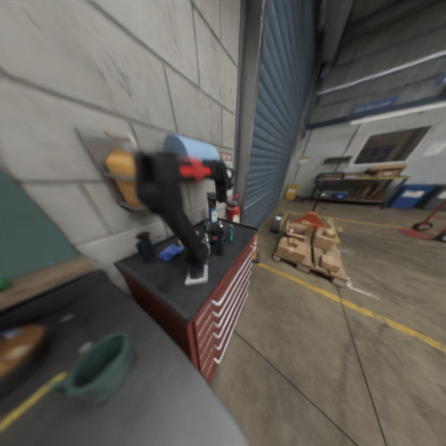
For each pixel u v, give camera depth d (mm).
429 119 3915
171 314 461
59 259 486
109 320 465
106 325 453
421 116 3942
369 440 861
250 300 1406
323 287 1620
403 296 1627
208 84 826
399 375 1081
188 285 488
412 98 5765
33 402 348
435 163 4105
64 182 464
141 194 276
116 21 499
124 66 522
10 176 402
